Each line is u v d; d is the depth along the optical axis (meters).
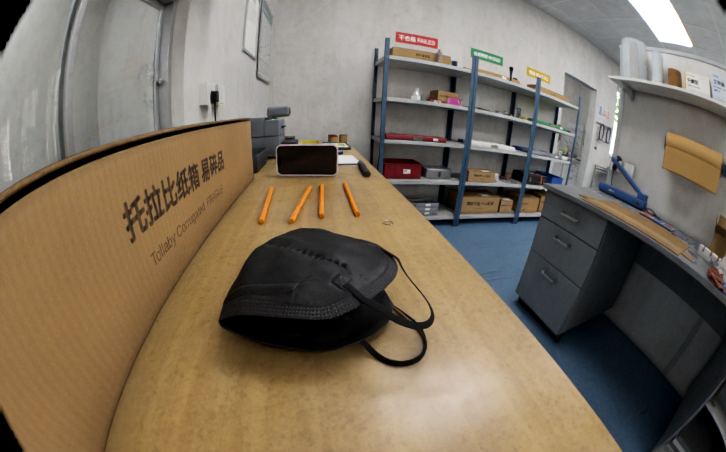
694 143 0.574
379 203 0.442
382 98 2.077
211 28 0.670
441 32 2.243
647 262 1.057
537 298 1.385
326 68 2.221
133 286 0.137
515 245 2.443
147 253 0.161
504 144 2.979
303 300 0.146
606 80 2.822
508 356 0.161
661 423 0.500
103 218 0.107
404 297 0.223
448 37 2.280
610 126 3.240
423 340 0.179
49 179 0.133
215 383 0.127
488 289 0.236
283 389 0.134
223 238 0.300
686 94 0.511
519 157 3.107
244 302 0.145
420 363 0.160
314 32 2.028
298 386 0.138
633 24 1.302
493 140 2.925
